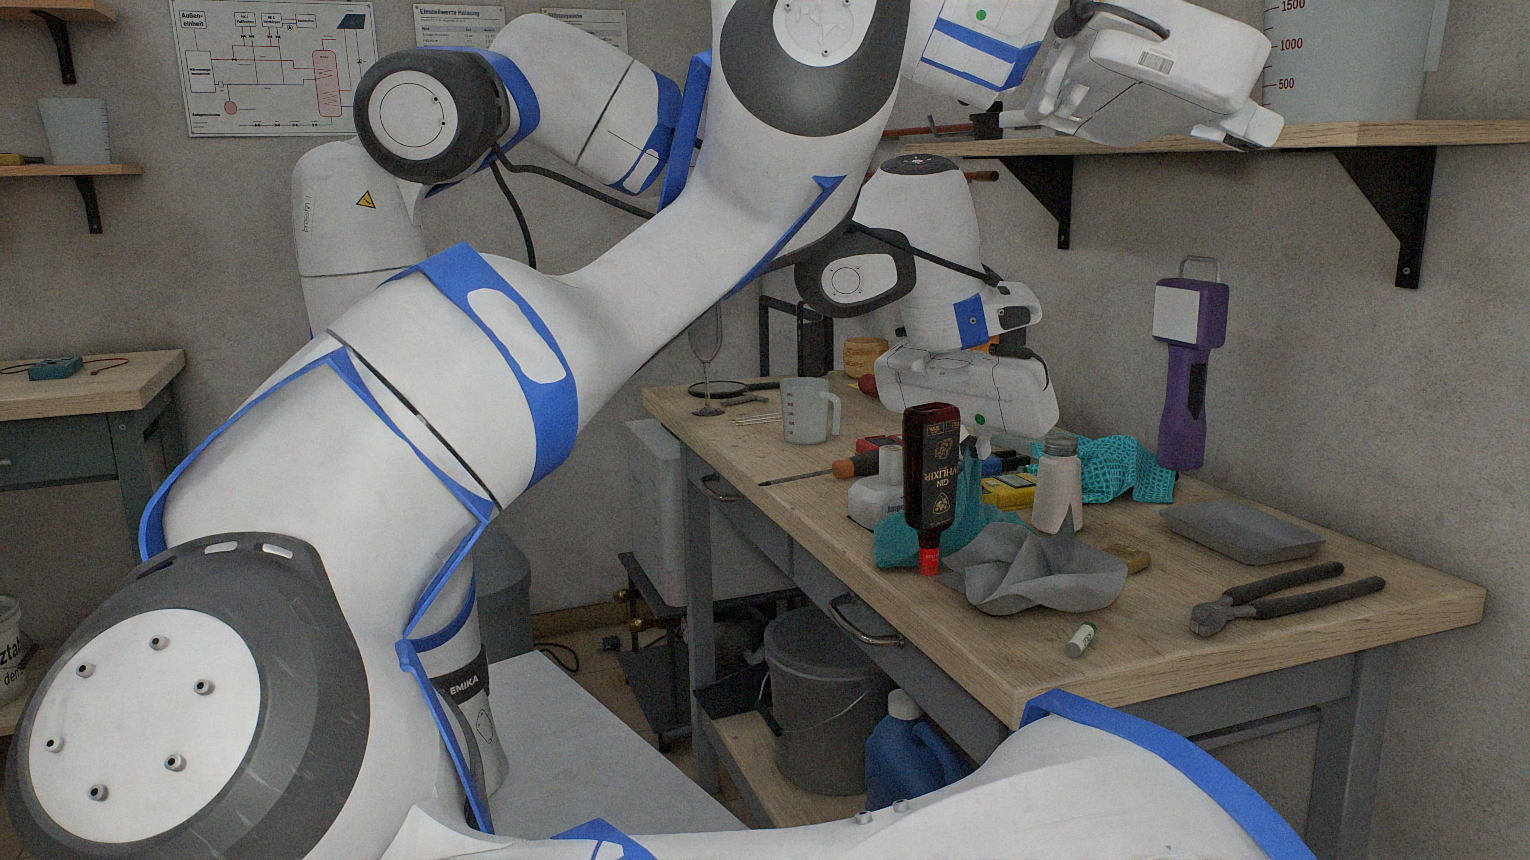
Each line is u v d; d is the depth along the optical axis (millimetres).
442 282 426
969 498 1108
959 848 359
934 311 974
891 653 1174
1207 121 546
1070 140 1197
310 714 313
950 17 529
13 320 2297
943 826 363
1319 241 1152
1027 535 1011
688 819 992
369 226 880
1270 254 1218
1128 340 1469
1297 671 1024
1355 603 977
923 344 1000
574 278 549
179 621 317
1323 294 1154
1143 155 1402
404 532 413
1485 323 986
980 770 410
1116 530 1181
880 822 363
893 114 2059
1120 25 472
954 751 1414
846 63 483
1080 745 407
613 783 1053
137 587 333
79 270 2319
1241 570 1060
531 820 995
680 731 2277
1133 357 1463
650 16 2623
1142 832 350
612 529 2900
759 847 352
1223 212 1279
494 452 428
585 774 1069
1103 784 378
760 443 1578
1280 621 942
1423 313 1044
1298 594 965
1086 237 1533
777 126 494
